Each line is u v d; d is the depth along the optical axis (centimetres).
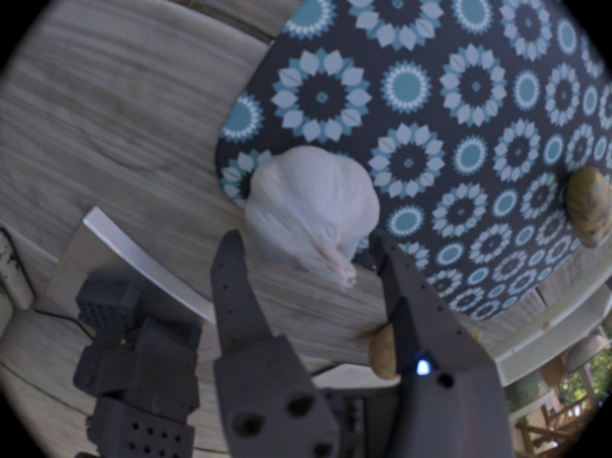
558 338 48.0
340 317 18.9
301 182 7.2
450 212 12.3
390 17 6.6
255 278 15.5
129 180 10.7
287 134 9.6
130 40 6.5
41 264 14.8
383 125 9.4
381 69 7.9
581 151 9.2
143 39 6.6
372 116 9.2
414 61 7.6
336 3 6.3
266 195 7.6
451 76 7.9
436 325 6.4
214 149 10.1
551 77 6.9
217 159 10.2
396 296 7.7
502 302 19.7
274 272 15.2
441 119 9.1
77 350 23.4
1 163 8.3
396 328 7.8
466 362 5.0
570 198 10.0
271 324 19.3
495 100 8.3
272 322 19.1
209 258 14.3
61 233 12.6
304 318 18.8
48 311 20.9
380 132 9.6
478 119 9.0
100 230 11.1
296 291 16.5
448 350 5.5
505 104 8.3
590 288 19.0
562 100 7.5
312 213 7.3
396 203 11.9
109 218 12.1
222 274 8.0
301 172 7.3
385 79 8.2
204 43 7.2
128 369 8.9
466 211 12.3
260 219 8.0
